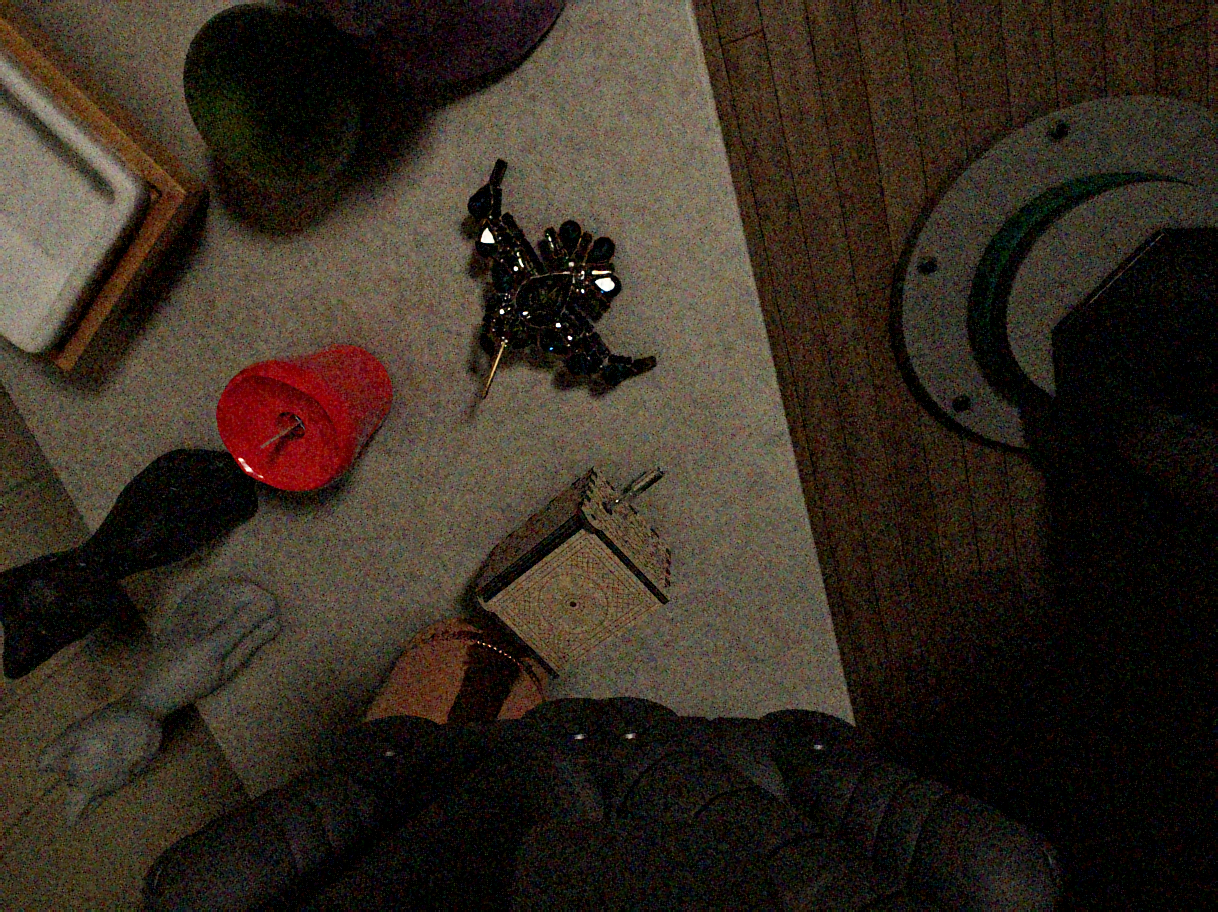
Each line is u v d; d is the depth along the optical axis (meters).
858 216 0.981
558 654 0.284
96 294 0.259
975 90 0.908
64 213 0.260
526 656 0.324
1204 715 1.194
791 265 1.017
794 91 0.935
